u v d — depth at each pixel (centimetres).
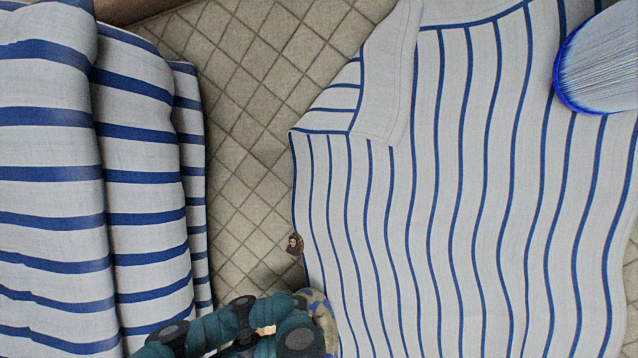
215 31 29.9
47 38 15.9
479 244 26.9
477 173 25.3
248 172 33.1
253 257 36.6
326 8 25.9
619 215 22.9
